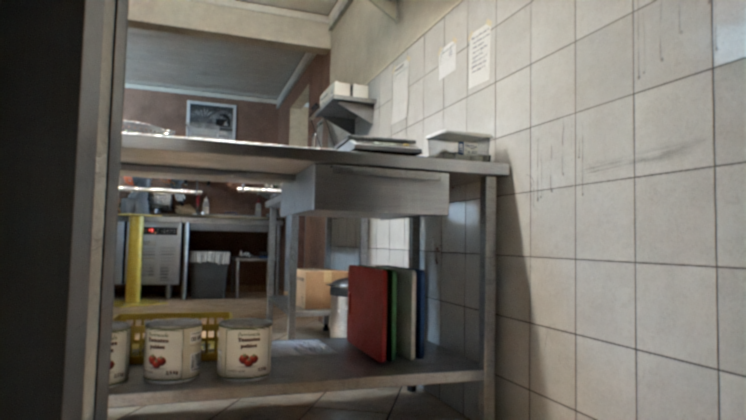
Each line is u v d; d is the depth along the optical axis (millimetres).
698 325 1062
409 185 1588
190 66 5380
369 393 2191
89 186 232
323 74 4330
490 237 1703
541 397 1518
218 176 1712
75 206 204
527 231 1614
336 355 1828
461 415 1935
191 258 5444
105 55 265
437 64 2269
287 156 1465
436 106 2261
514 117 1704
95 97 237
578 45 1431
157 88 6116
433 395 2175
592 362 1334
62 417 198
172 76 5724
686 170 1102
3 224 194
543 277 1532
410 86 2546
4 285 193
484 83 1891
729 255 1007
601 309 1312
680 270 1106
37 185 198
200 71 5532
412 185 1592
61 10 204
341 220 3618
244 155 1427
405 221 2536
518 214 1662
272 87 6055
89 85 222
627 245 1242
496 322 1755
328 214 1879
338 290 2472
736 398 983
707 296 1046
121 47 310
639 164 1219
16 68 198
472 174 1691
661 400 1137
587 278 1363
